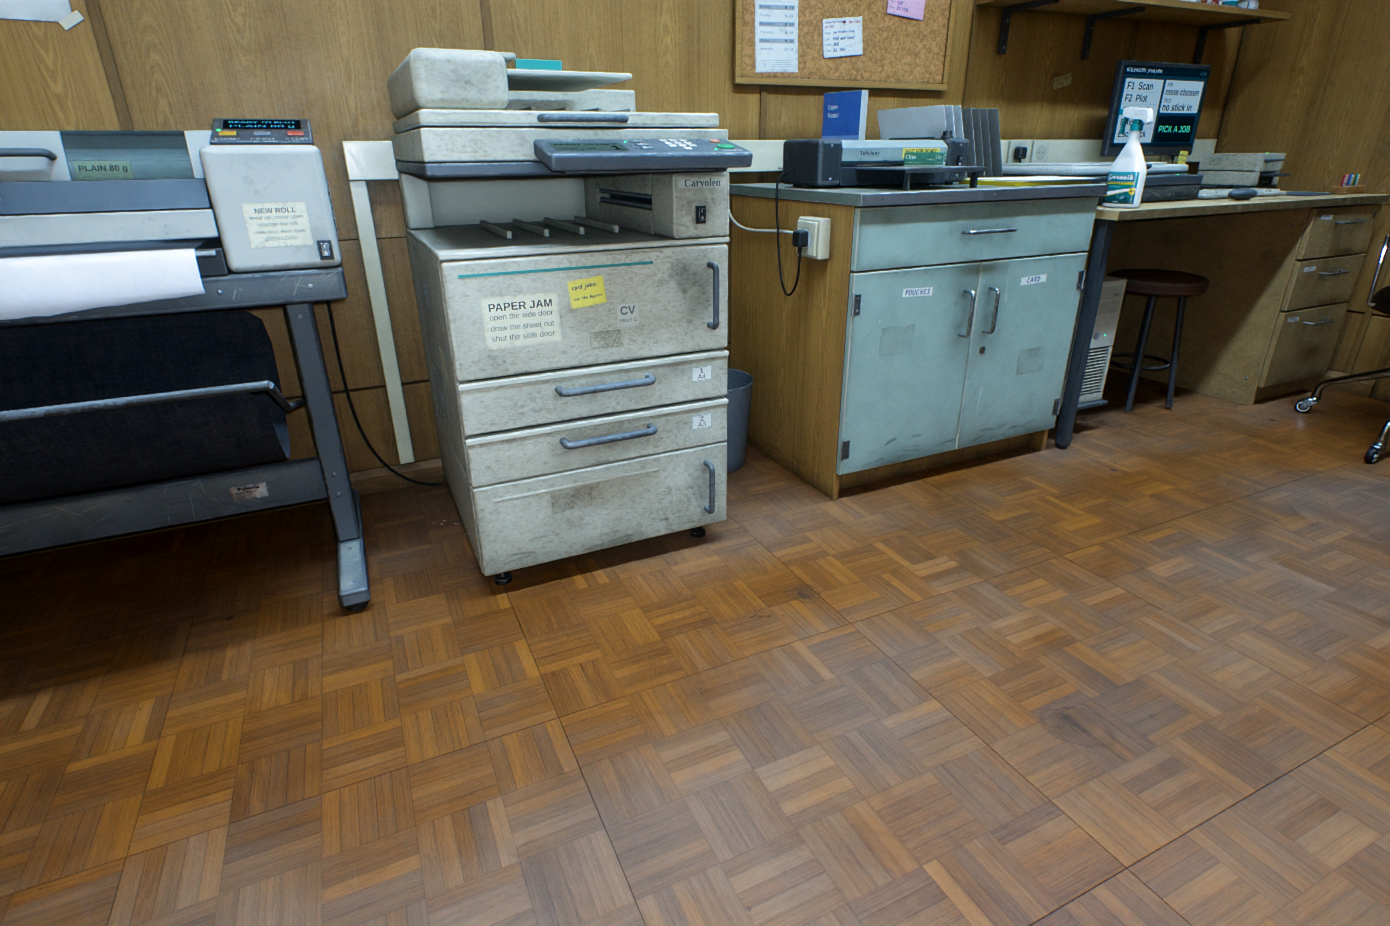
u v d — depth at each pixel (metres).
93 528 1.540
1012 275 2.022
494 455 1.496
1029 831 1.052
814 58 2.248
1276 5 2.912
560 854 1.024
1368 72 2.695
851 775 1.149
